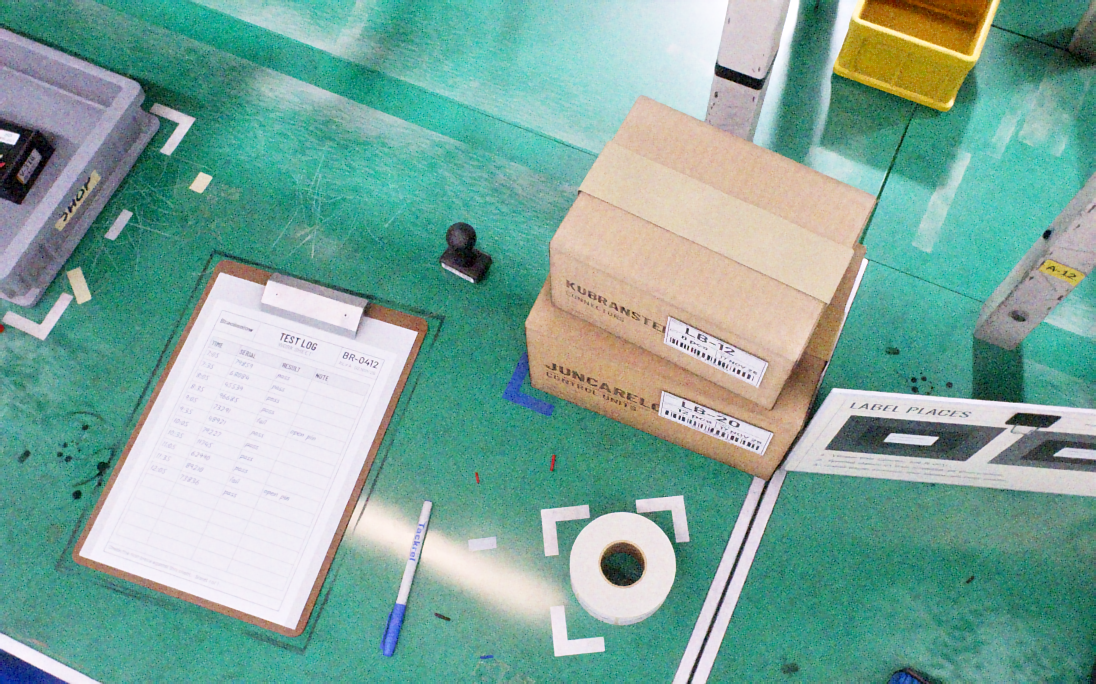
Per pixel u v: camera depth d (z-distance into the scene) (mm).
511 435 1002
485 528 969
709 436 937
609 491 981
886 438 870
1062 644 926
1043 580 947
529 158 1115
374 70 1160
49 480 989
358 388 1016
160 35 1179
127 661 927
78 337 1043
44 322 1048
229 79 1156
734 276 774
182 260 1074
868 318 1044
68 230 1065
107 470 992
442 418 1009
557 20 1183
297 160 1117
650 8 1189
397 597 946
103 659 928
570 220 792
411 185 1104
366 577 953
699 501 976
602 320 859
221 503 975
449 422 1007
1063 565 952
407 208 1094
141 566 954
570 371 936
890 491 979
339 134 1128
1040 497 975
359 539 966
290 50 1170
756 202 797
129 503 976
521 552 960
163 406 1011
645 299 785
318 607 943
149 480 984
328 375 1021
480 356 1032
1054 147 1117
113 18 1188
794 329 758
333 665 925
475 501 978
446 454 995
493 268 1068
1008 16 1179
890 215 1088
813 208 795
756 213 792
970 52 1091
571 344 876
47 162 1109
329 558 956
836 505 974
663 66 1159
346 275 1066
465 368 1027
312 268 1069
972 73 1152
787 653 925
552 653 927
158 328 1046
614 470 988
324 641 932
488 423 1006
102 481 988
